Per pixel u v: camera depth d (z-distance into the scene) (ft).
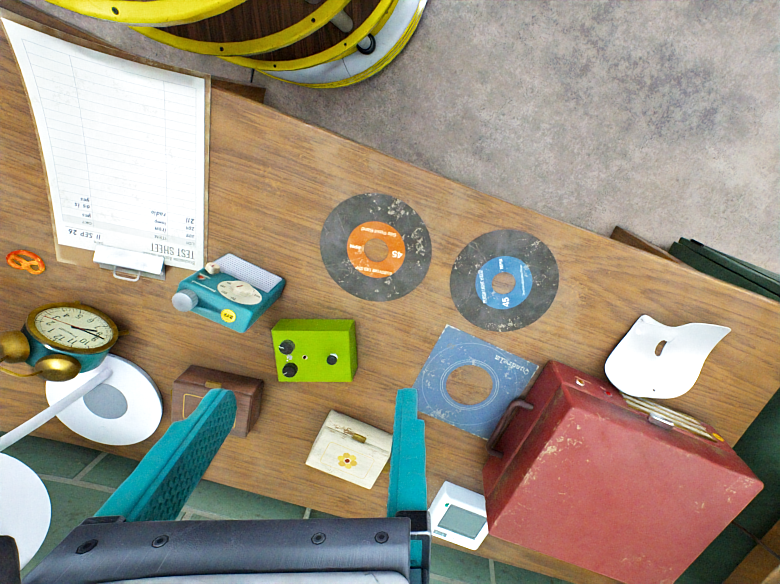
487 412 2.691
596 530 2.374
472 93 4.304
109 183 2.203
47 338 2.123
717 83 4.247
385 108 4.363
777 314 2.427
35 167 2.200
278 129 2.114
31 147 2.168
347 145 2.134
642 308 2.425
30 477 1.913
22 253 2.342
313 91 4.319
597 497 2.290
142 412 2.660
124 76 2.028
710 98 4.295
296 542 0.490
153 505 0.594
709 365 2.549
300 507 3.066
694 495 2.275
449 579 2.994
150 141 2.127
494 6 4.040
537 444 2.257
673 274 2.351
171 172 2.179
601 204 4.676
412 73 4.248
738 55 4.163
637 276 2.358
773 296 3.142
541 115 4.367
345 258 2.336
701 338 2.431
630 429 2.140
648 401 2.544
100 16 1.574
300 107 4.373
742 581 2.633
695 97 4.293
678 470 2.218
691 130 4.401
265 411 2.712
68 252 2.345
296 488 2.934
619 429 2.132
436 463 2.844
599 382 2.498
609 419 2.132
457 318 2.464
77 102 2.073
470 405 2.675
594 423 2.122
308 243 2.316
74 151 2.152
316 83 3.769
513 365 2.567
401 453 0.677
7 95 2.093
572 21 4.075
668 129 4.401
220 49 2.245
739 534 2.801
